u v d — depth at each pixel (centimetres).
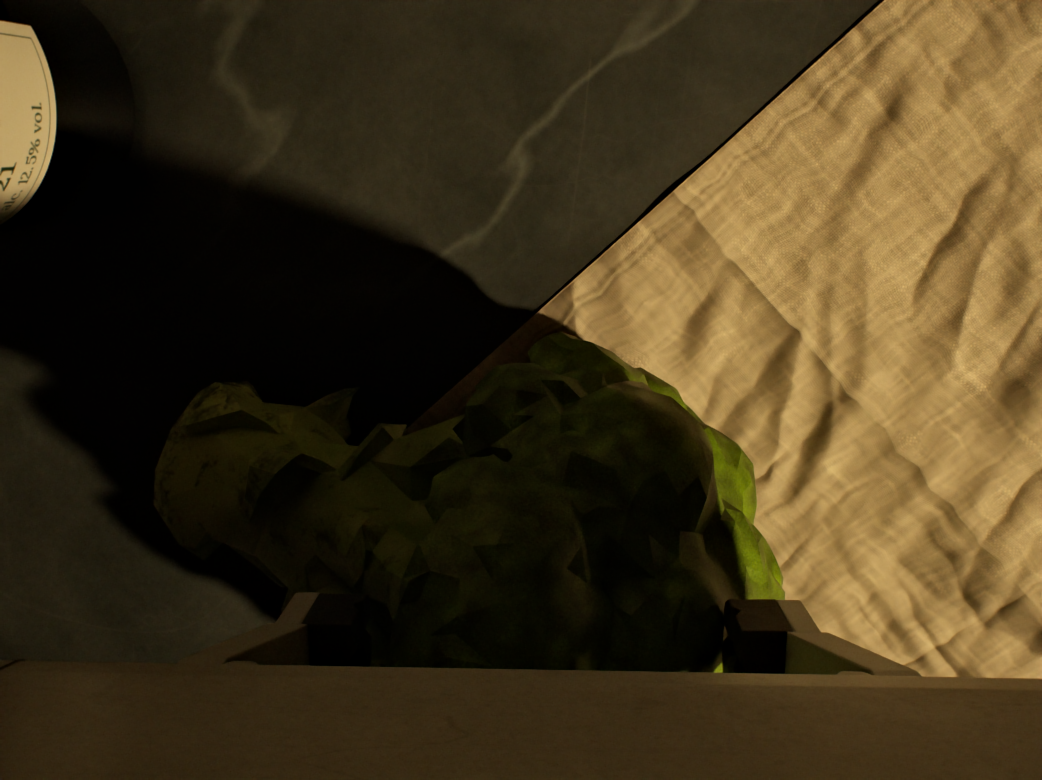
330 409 27.8
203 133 28.9
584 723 12.3
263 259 29.7
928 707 12.7
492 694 13.0
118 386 31.7
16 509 33.7
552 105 27.1
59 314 31.4
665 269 27.7
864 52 25.4
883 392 27.7
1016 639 29.1
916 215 26.2
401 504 24.1
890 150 25.9
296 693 13.0
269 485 24.0
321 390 30.6
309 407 27.5
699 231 27.2
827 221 26.7
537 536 17.1
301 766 11.4
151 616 34.0
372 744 11.9
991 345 26.9
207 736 12.0
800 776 11.2
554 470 18.5
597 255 28.1
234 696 13.0
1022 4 24.5
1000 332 26.7
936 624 29.3
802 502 29.0
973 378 27.2
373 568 22.5
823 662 16.2
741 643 17.1
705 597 18.5
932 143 25.7
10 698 12.9
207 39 28.1
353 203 28.8
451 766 11.4
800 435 28.5
